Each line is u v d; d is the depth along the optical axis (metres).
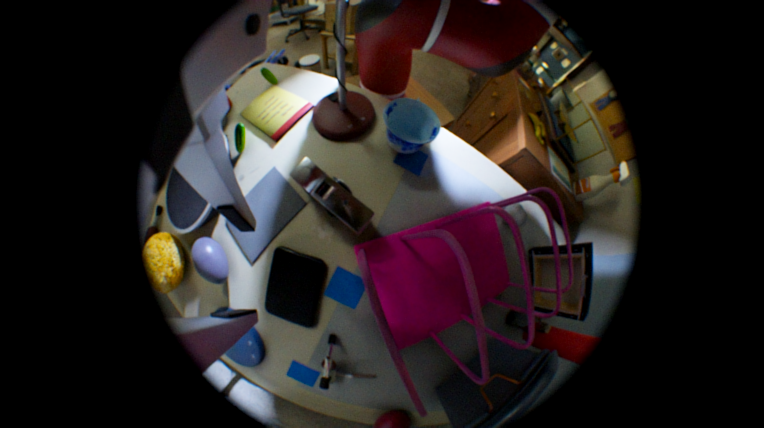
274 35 1.297
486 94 0.738
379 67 0.279
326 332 0.181
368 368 0.175
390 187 0.252
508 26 0.107
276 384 0.128
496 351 0.182
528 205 0.312
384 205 0.243
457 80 1.550
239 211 0.060
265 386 0.119
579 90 0.365
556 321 0.224
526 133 0.307
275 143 0.231
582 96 0.351
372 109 0.263
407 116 0.251
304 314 0.174
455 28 0.134
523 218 0.241
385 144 0.268
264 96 0.240
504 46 0.136
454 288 0.215
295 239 0.206
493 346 0.197
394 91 0.359
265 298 0.167
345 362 0.172
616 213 0.186
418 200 0.255
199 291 0.138
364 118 0.254
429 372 0.187
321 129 0.238
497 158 0.411
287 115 0.240
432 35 0.153
